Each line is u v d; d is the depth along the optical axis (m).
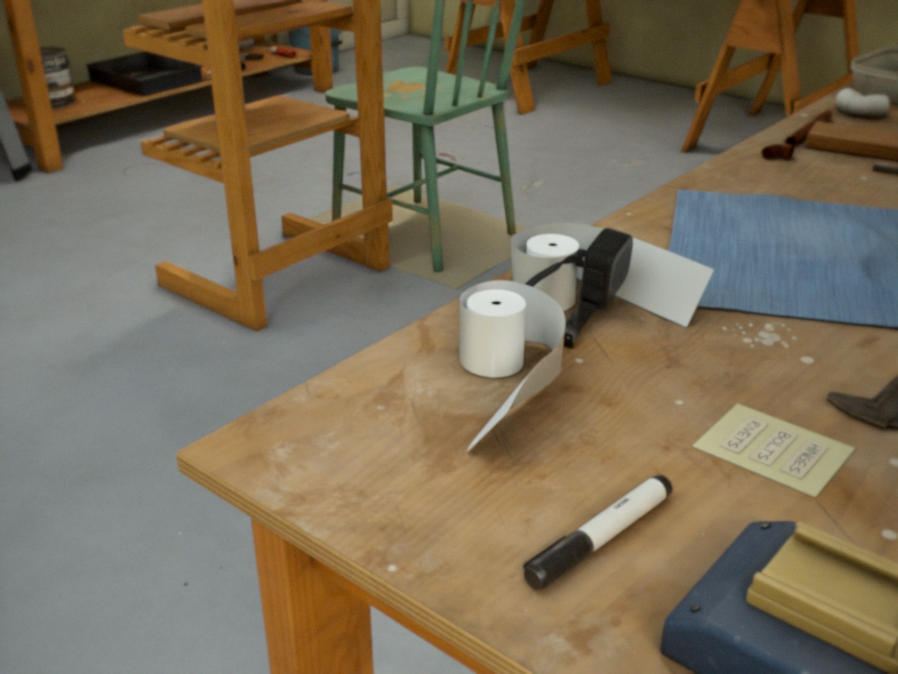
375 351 0.872
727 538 0.657
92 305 2.682
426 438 0.757
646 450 0.743
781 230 1.098
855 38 3.856
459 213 3.246
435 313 0.934
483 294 0.838
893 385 0.808
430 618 0.604
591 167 3.631
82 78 4.171
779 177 1.251
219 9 2.167
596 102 4.358
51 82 3.673
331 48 4.715
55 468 2.049
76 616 1.687
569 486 0.706
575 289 0.945
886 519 0.674
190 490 1.986
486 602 0.606
